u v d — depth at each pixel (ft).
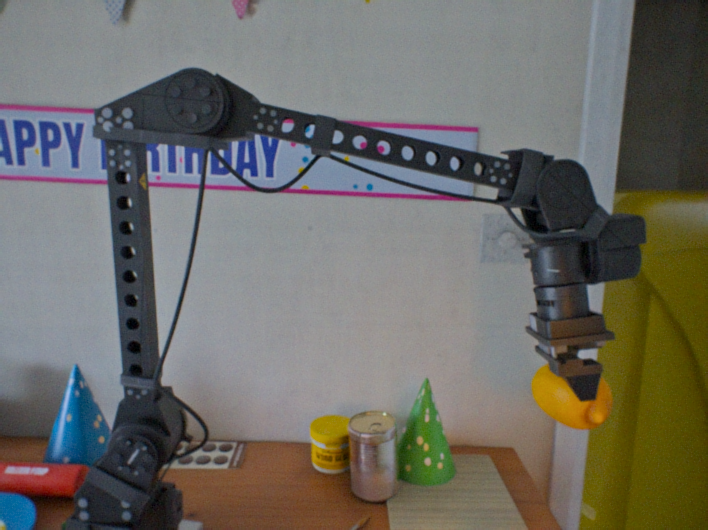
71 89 2.807
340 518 2.384
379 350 3.051
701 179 9.677
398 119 2.831
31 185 2.893
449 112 2.824
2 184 2.893
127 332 1.887
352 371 3.073
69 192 2.899
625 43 2.725
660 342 4.312
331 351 3.052
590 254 1.869
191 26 2.752
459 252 2.953
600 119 2.775
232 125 1.774
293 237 2.940
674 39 9.937
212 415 3.121
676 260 4.130
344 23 2.749
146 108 1.683
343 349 3.050
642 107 10.149
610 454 4.591
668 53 9.980
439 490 2.597
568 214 1.803
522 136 2.845
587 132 2.786
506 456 2.962
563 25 2.749
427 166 1.814
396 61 2.780
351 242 2.944
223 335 3.037
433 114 2.826
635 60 10.003
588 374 1.716
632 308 4.371
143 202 1.852
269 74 2.792
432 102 2.815
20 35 2.761
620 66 2.740
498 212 2.914
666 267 4.081
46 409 3.116
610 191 2.855
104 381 3.086
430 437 2.671
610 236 1.833
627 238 1.836
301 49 2.771
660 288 4.087
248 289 2.991
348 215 2.918
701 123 9.714
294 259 2.961
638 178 10.378
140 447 1.870
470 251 2.952
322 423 2.839
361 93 2.808
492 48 2.768
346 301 3.002
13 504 2.338
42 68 2.789
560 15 2.740
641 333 4.244
